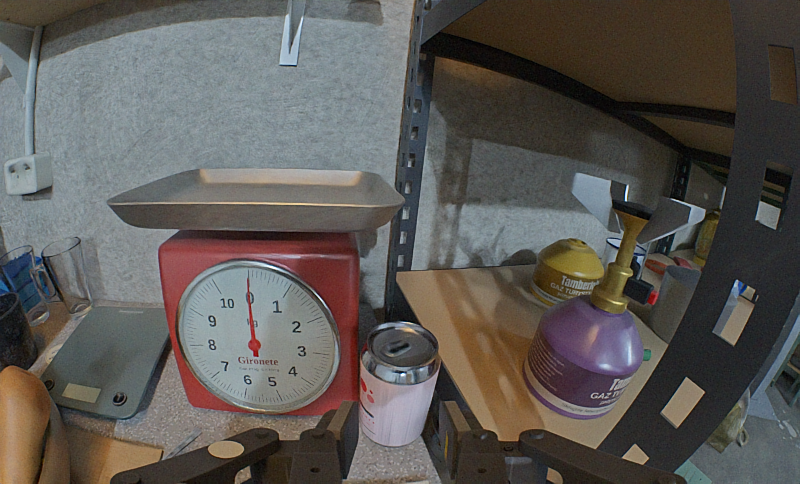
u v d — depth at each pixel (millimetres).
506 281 446
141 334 275
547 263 379
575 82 414
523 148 471
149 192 211
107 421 159
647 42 188
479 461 58
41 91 180
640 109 393
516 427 190
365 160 405
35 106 182
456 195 465
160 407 208
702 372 56
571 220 565
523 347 290
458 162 446
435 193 454
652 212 162
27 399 65
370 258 461
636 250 449
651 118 465
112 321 275
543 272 386
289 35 291
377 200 281
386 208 194
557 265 365
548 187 516
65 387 148
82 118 239
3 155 166
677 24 131
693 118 296
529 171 490
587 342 189
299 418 250
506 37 304
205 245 212
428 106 373
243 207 170
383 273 477
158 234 345
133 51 240
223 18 273
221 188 305
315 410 251
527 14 227
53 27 146
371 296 486
